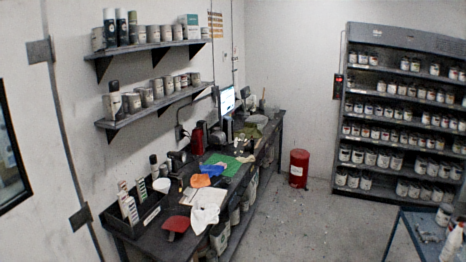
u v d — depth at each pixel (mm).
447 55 1923
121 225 1231
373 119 2556
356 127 2706
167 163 1883
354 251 2194
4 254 695
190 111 2226
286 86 3304
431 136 2316
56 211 973
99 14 1142
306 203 2985
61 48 960
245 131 2630
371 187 2947
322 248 2290
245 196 2611
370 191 2869
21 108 764
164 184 1674
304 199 3063
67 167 1028
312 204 2957
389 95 2384
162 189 1554
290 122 3452
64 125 1042
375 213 2669
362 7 2517
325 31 2826
